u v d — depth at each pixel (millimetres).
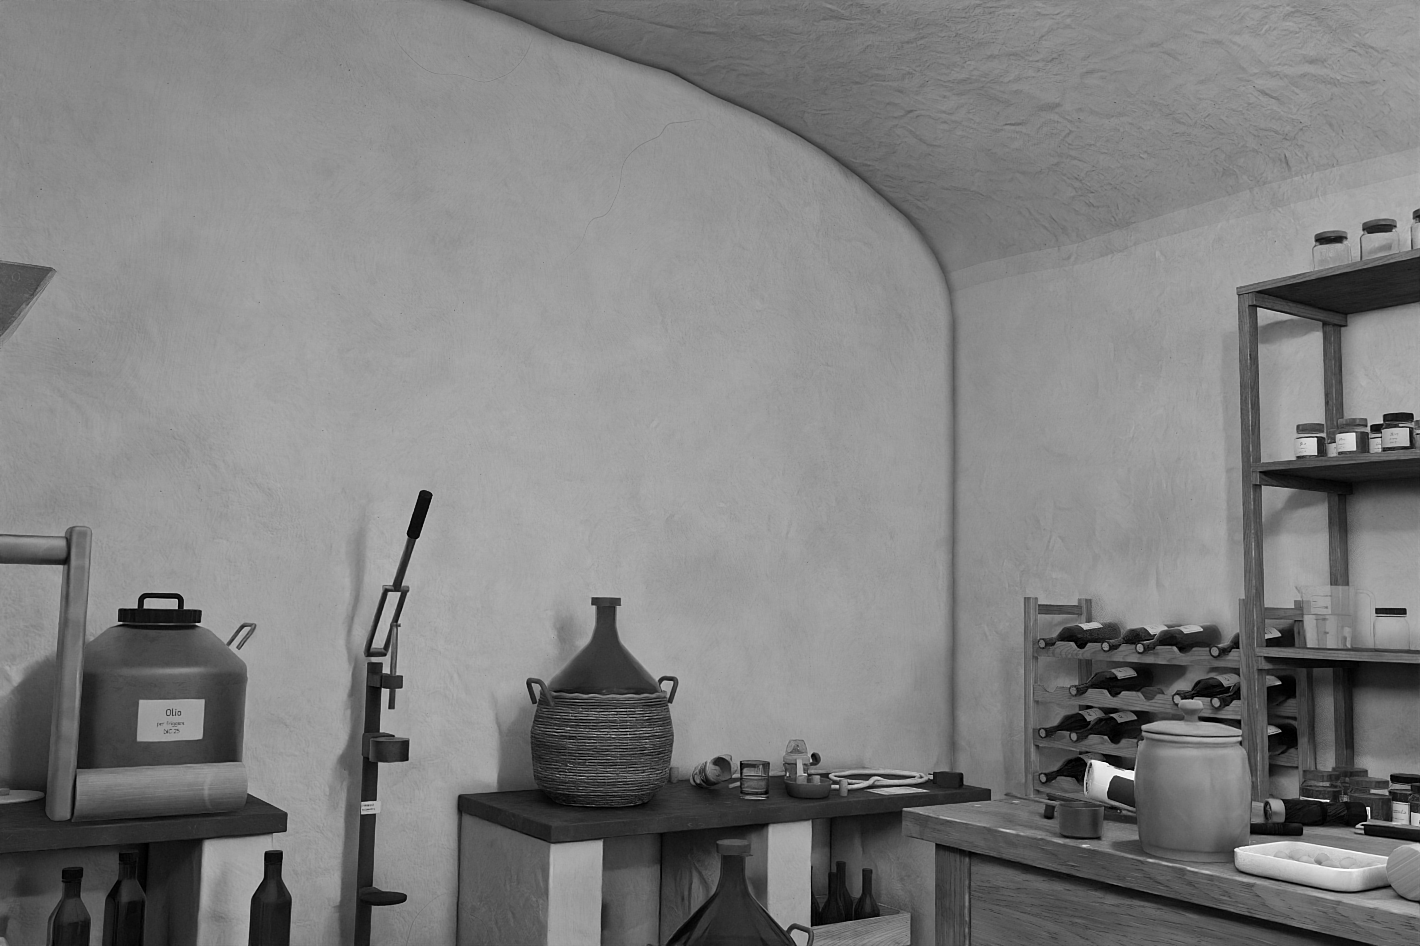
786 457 4163
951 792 3704
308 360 3352
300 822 3252
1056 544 4140
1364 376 3336
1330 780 3011
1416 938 1156
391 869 3367
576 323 3787
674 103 4033
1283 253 3552
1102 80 3566
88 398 3060
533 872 3102
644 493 3867
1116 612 3926
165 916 2849
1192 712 1442
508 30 3739
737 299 4106
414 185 3546
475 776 3511
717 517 4002
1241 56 3300
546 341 3729
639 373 3890
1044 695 3761
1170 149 3668
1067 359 4157
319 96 3420
